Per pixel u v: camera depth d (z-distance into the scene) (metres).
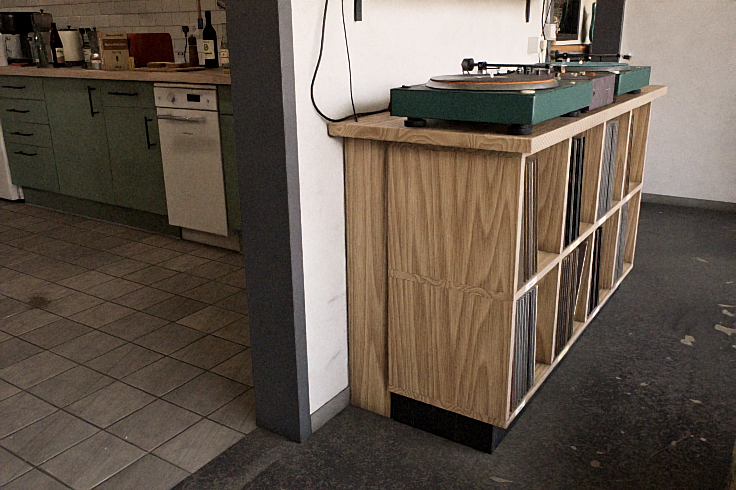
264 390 1.856
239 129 1.642
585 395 2.053
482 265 1.622
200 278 3.078
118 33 3.511
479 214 1.590
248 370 2.233
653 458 1.748
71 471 1.729
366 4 1.772
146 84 3.385
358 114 1.791
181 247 3.528
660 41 4.019
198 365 2.273
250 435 1.872
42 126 4.008
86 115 3.735
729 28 3.804
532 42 2.786
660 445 1.802
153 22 4.054
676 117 4.082
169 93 3.291
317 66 1.609
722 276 3.014
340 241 1.850
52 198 4.279
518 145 1.432
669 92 4.066
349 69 1.595
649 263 3.193
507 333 1.634
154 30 4.068
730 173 3.999
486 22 2.422
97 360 2.319
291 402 1.806
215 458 1.773
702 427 1.881
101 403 2.045
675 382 2.121
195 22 3.859
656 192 4.264
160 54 3.748
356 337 1.935
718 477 1.671
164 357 2.336
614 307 2.696
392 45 1.913
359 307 1.898
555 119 1.702
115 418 1.965
